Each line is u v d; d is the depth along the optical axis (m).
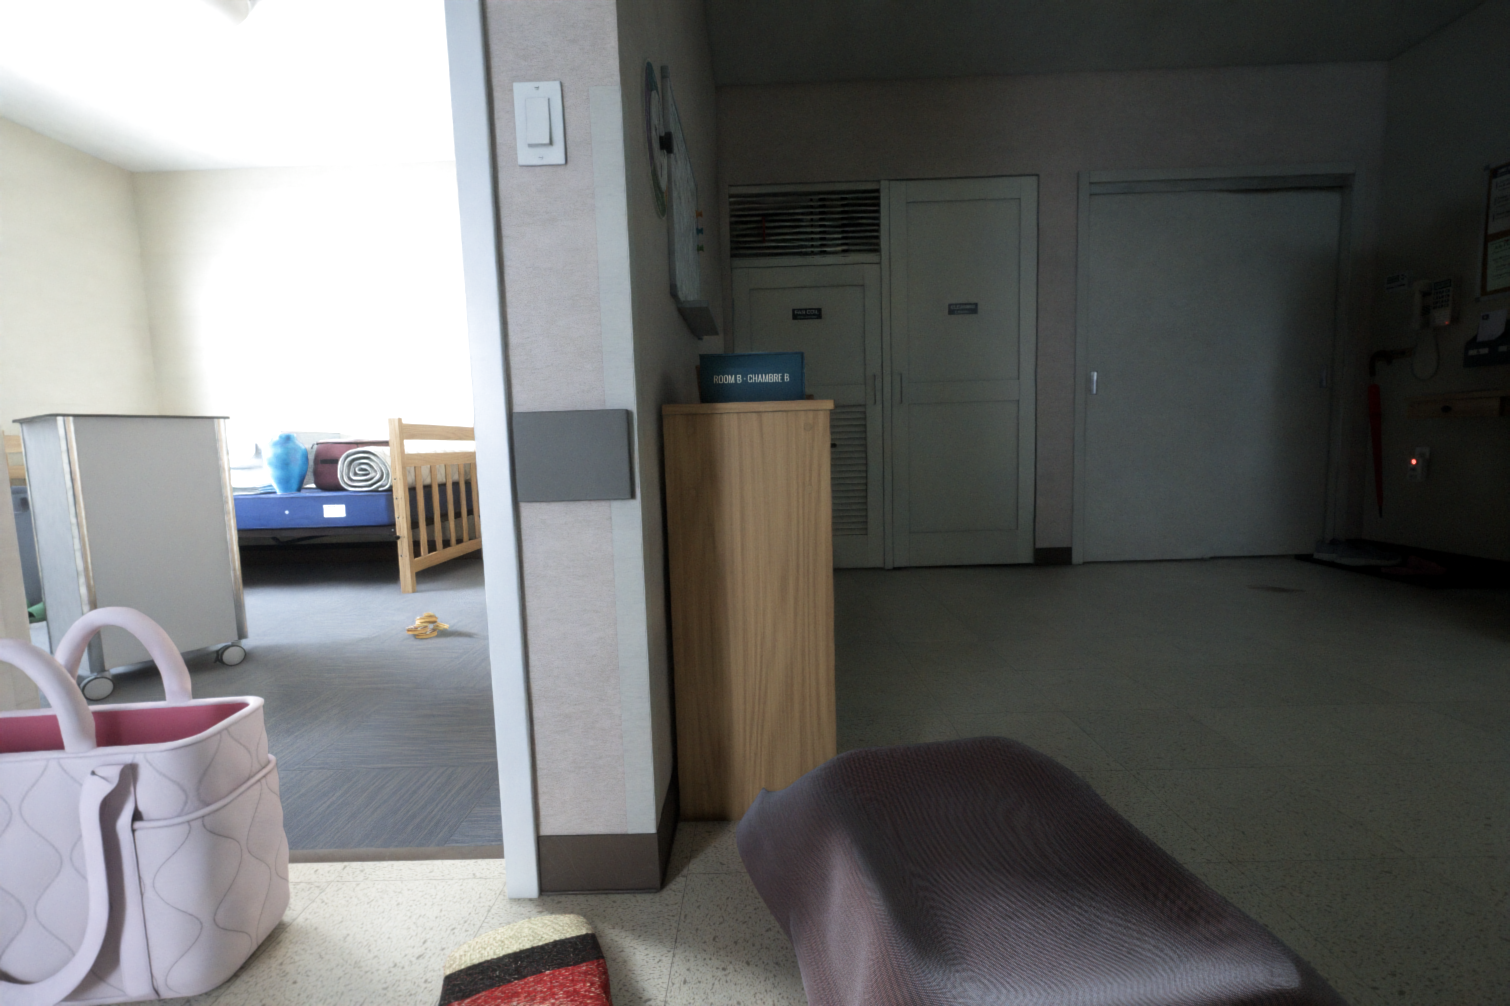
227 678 2.137
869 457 3.552
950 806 0.895
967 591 3.031
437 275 4.205
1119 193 3.409
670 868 1.106
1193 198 3.407
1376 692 1.745
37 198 3.617
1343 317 3.451
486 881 1.087
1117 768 1.391
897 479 3.562
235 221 4.187
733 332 3.711
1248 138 3.365
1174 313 3.464
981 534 3.586
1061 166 3.387
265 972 0.909
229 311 4.241
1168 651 2.120
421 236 4.183
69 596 2.007
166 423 2.093
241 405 4.299
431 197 4.159
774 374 1.191
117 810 0.824
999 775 0.952
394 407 4.290
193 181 4.165
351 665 2.232
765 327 3.503
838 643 2.310
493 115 0.941
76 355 3.799
